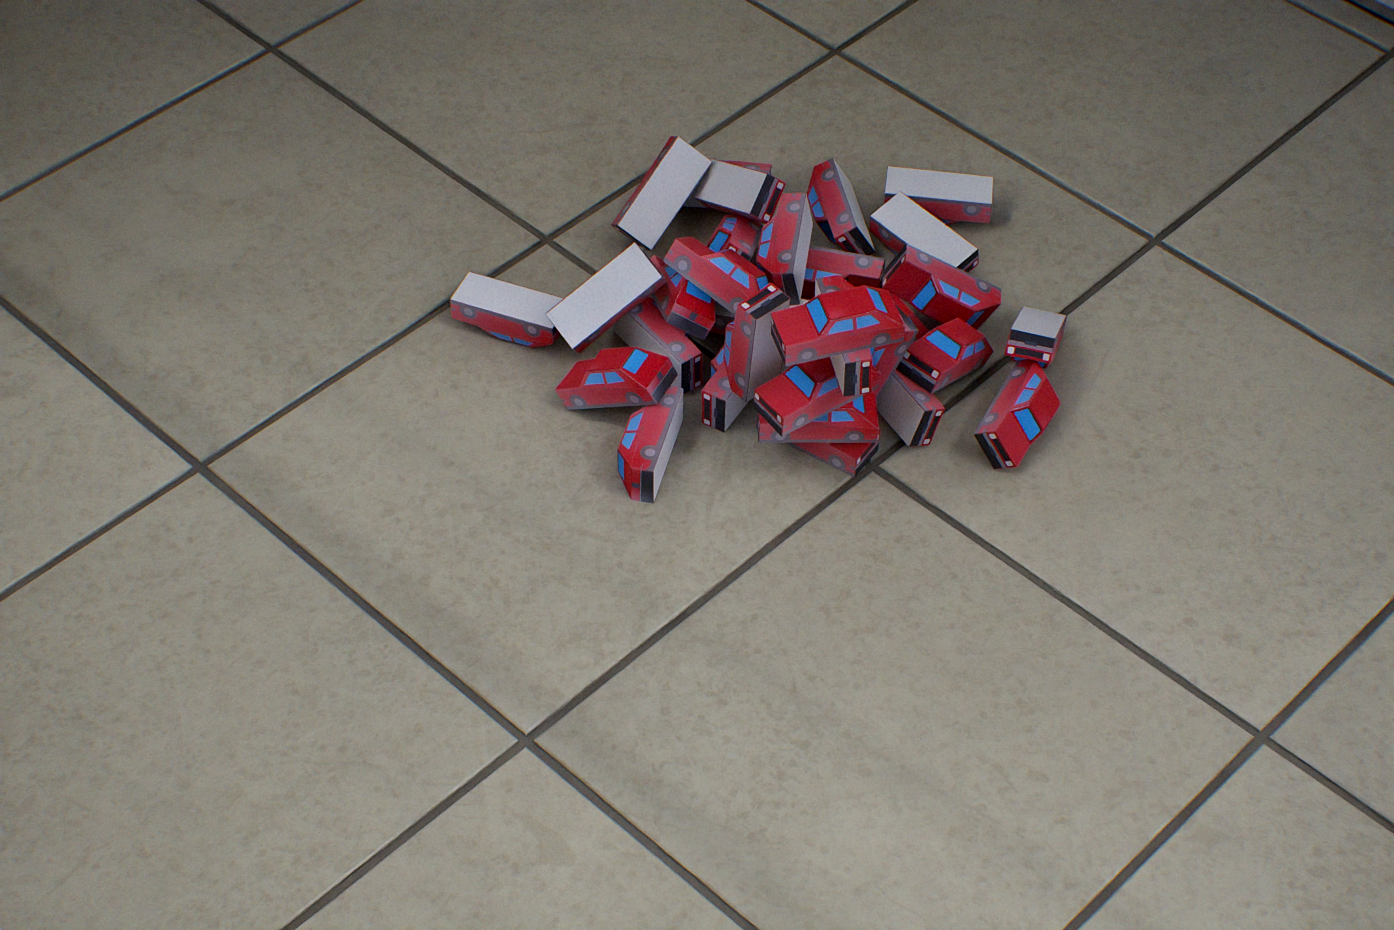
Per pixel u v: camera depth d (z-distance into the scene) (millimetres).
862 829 871
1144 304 1063
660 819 872
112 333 1036
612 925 841
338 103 1146
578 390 998
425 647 924
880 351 983
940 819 875
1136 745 899
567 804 875
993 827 873
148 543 956
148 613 932
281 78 1158
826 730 901
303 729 896
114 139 1124
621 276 1007
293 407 1011
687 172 1070
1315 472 996
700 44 1183
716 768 888
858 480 990
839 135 1138
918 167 1123
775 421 952
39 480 977
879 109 1152
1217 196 1115
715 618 936
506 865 857
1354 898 856
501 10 1198
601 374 987
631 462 964
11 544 954
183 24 1185
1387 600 950
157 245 1075
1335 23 1209
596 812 873
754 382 984
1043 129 1144
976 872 859
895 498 981
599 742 895
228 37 1178
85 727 894
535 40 1182
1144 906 851
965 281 1032
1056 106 1157
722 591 946
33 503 969
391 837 864
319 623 930
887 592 947
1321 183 1122
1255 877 861
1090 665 925
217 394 1013
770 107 1151
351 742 892
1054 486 988
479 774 886
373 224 1088
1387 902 855
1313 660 929
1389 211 1110
